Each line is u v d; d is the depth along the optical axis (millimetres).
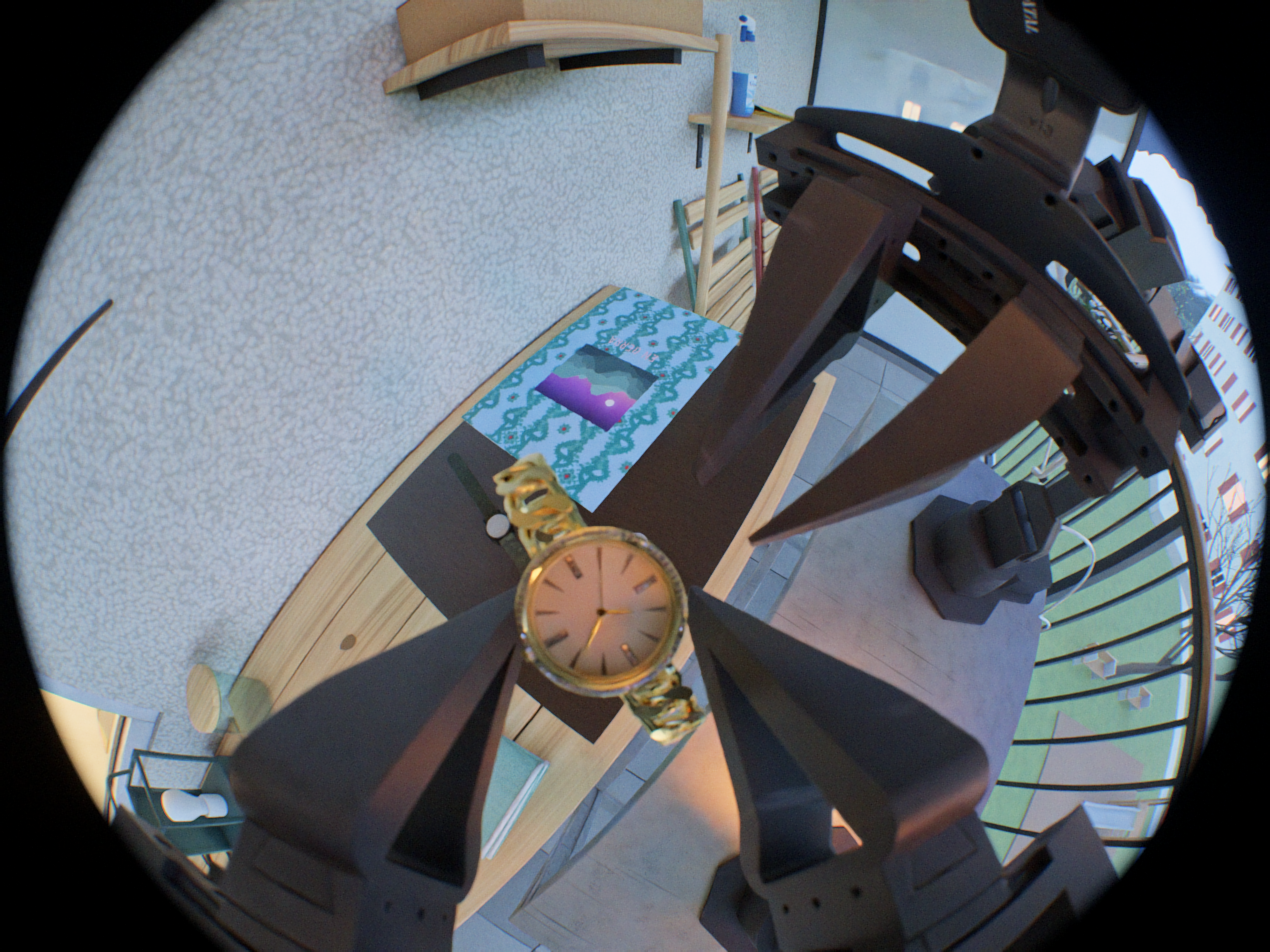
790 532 71
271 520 340
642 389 553
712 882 251
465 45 138
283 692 316
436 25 136
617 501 461
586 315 655
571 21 142
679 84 496
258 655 337
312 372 324
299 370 307
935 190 90
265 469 312
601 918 226
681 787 319
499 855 247
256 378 262
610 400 543
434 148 290
